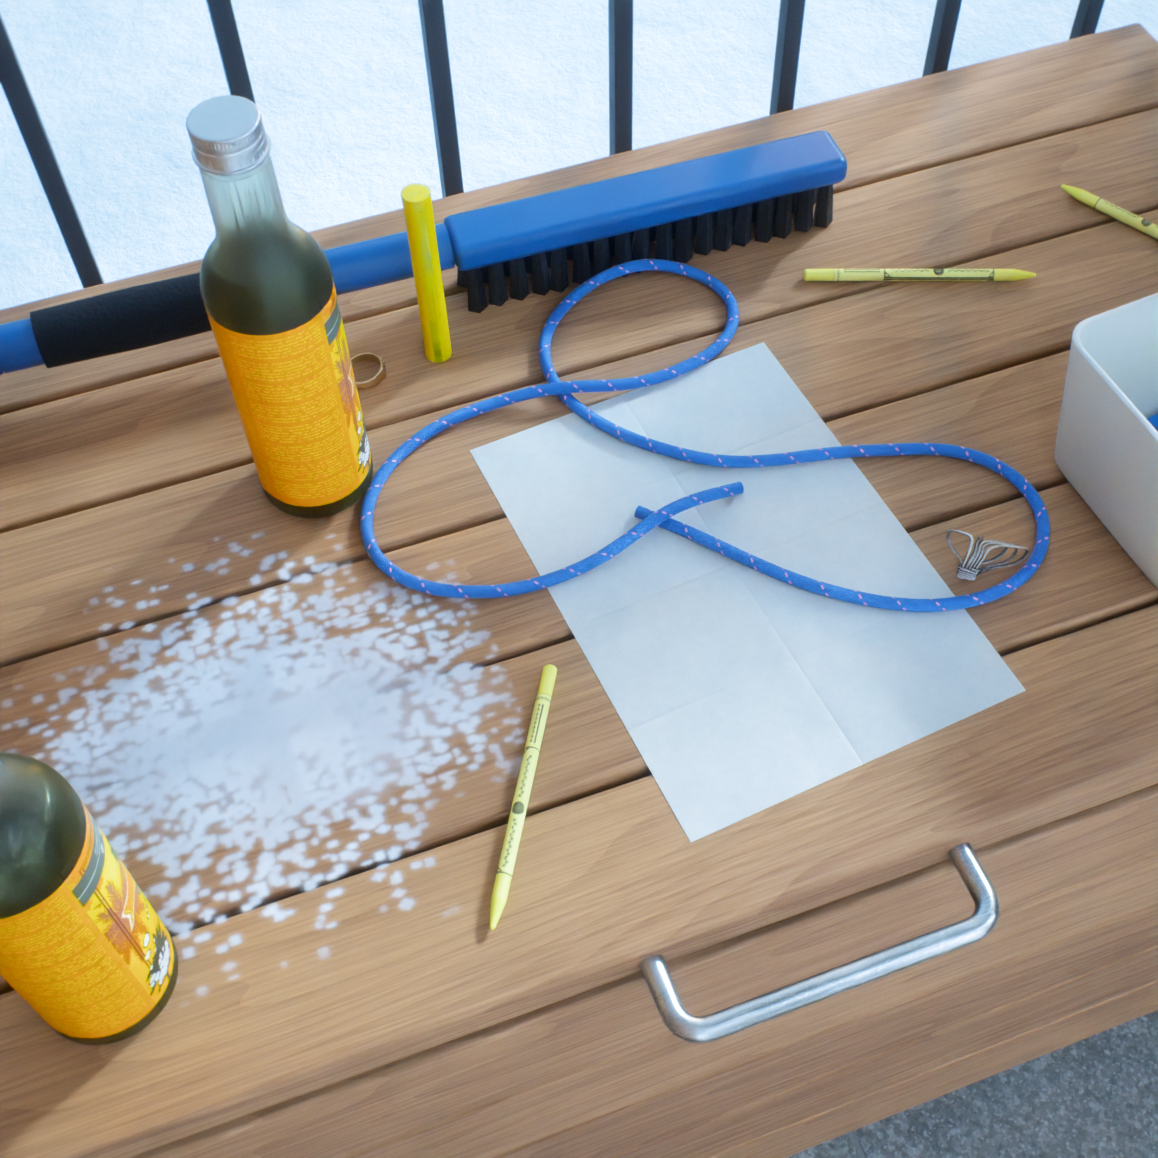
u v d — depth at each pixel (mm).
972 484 726
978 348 778
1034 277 807
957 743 645
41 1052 573
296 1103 606
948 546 705
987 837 630
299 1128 623
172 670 670
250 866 616
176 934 608
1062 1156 1083
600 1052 688
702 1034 581
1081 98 893
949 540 698
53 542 713
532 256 783
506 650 676
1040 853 687
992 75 907
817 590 685
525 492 726
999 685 661
